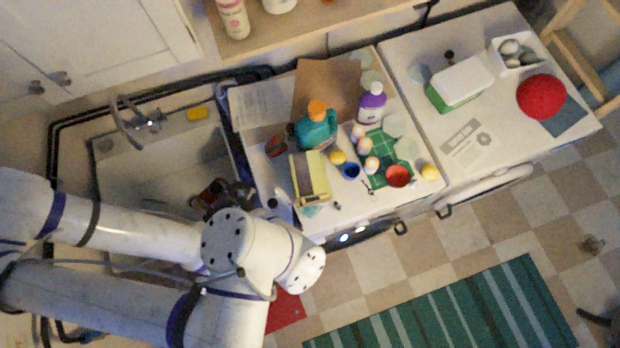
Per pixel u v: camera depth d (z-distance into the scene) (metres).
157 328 0.480
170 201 1.679
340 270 2.088
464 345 1.922
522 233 2.121
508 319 1.957
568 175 2.233
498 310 1.975
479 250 2.097
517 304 1.982
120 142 1.451
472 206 2.189
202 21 1.124
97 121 1.401
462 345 1.922
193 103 1.521
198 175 1.719
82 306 0.518
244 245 0.461
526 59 1.332
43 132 1.233
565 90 1.249
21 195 0.665
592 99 1.979
